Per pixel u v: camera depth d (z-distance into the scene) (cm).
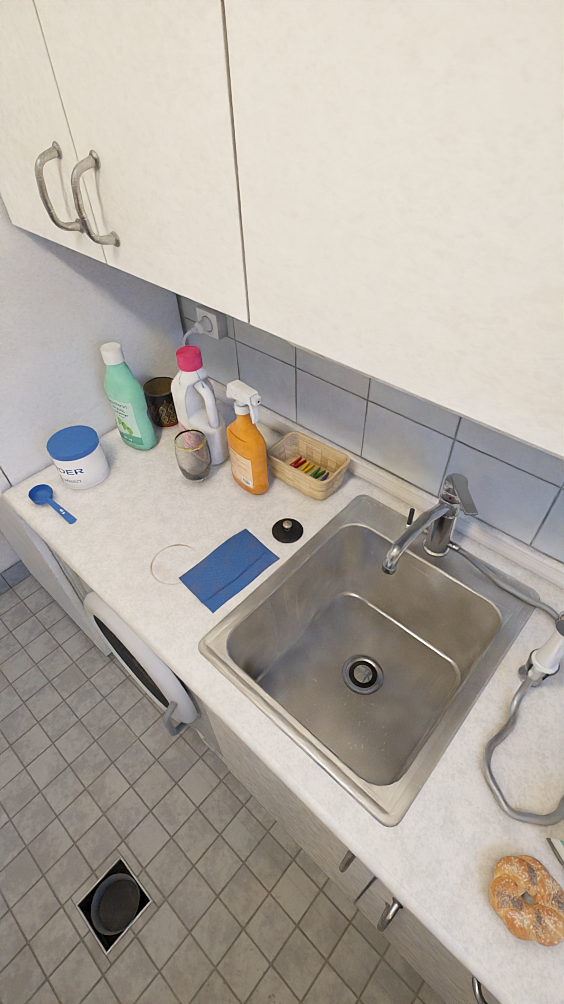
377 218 41.7
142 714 167.5
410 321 45.1
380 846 66.0
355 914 129.9
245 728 77.1
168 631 89.2
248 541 102.4
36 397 111.1
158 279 68.7
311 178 43.8
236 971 122.9
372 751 96.3
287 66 39.7
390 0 32.6
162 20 45.2
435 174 36.7
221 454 118.1
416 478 105.2
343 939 126.4
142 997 120.3
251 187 48.9
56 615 195.3
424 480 103.9
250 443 101.6
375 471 110.3
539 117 30.7
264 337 113.3
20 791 152.4
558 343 37.4
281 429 125.9
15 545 177.9
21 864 139.5
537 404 41.2
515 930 58.2
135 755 158.5
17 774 156.0
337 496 111.3
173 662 85.2
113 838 143.1
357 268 45.8
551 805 68.6
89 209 70.7
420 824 67.6
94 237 67.5
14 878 137.4
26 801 150.4
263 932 127.9
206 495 112.8
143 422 119.0
